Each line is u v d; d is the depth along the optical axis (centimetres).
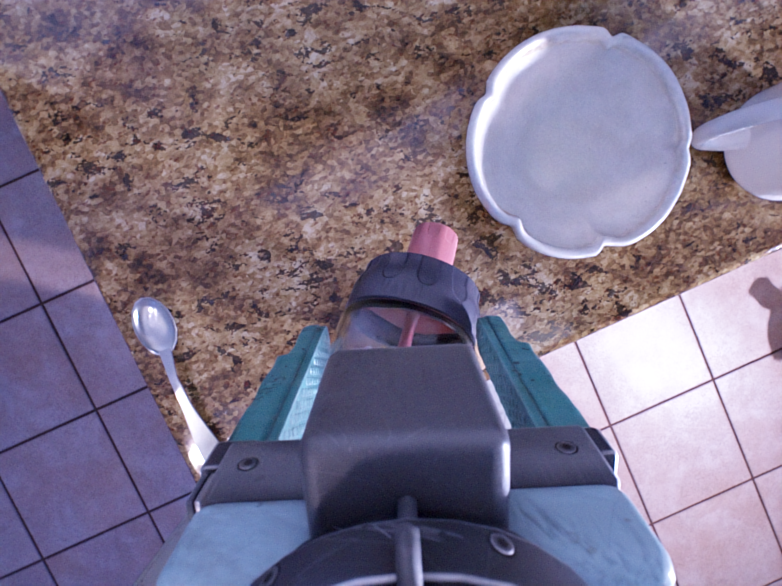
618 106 32.0
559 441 9.9
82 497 128.2
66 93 33.8
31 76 33.6
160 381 35.4
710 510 134.3
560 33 29.3
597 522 7.6
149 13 33.6
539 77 31.3
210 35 33.8
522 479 8.9
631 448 132.3
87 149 34.1
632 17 34.7
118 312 34.9
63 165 34.1
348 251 35.2
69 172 34.1
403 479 6.8
